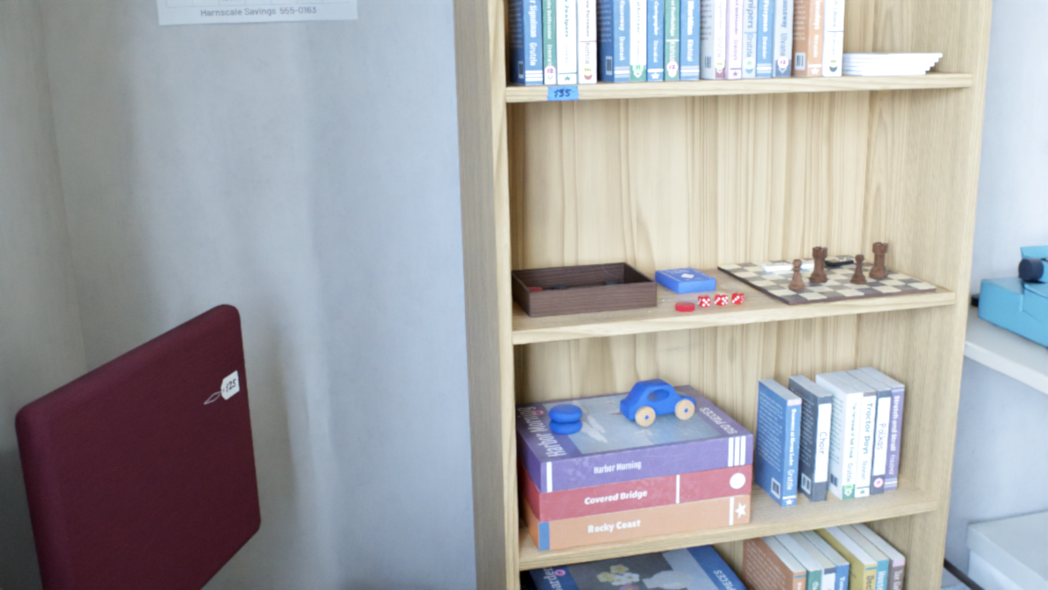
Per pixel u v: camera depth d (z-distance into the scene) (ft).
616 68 4.570
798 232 5.905
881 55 4.867
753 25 4.685
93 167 5.042
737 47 4.679
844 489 5.479
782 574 5.634
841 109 5.779
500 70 4.353
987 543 6.411
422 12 5.220
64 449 3.251
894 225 5.662
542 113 5.398
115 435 3.524
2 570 3.615
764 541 5.842
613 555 5.077
